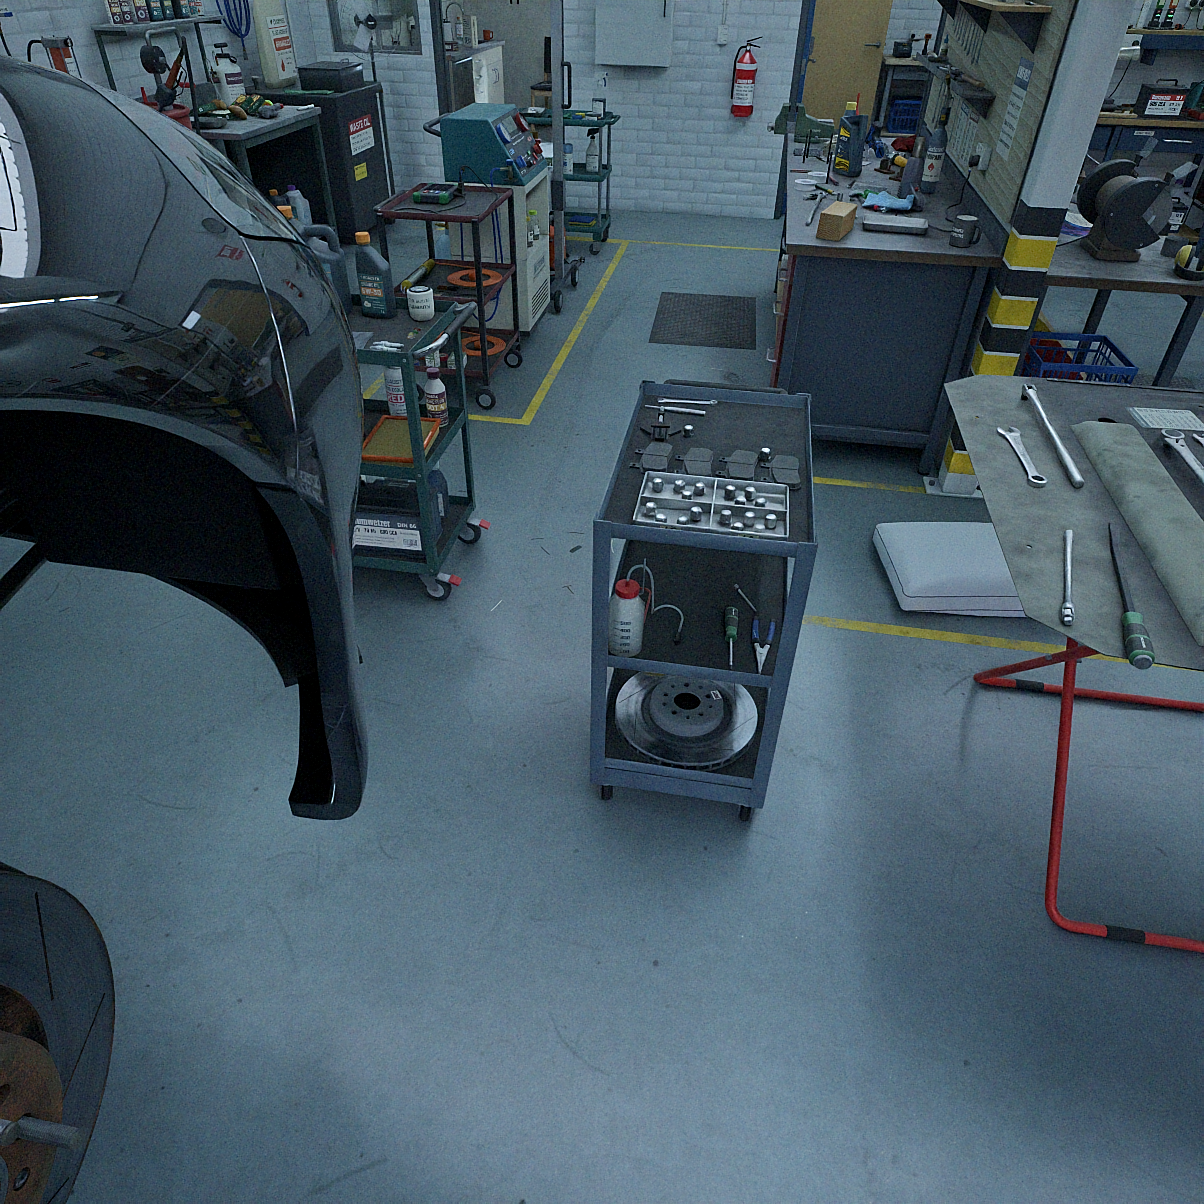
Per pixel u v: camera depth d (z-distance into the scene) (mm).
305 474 532
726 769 2061
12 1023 565
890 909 1956
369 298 2567
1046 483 1714
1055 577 1455
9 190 350
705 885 2000
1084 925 1902
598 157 5681
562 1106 1615
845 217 3104
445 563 3025
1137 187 2936
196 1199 1487
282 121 5097
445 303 2632
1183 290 2968
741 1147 1563
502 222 4162
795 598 1658
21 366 308
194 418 402
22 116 396
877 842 2103
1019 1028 1744
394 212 3541
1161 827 2151
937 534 2928
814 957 1860
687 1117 1602
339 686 717
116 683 2514
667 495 1771
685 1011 1762
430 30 6579
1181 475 1747
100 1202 1482
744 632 1958
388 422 2741
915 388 3411
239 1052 1685
